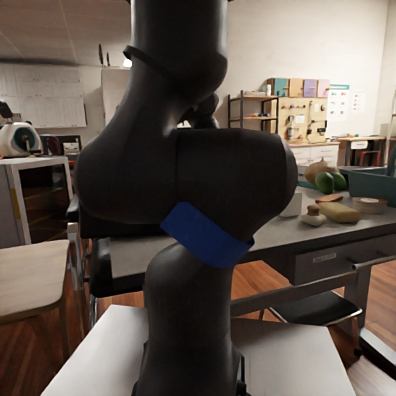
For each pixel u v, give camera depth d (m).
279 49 3.655
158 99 0.258
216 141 0.262
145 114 0.257
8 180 1.536
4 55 6.233
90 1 3.957
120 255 0.539
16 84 6.517
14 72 6.438
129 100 0.265
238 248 0.276
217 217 0.262
